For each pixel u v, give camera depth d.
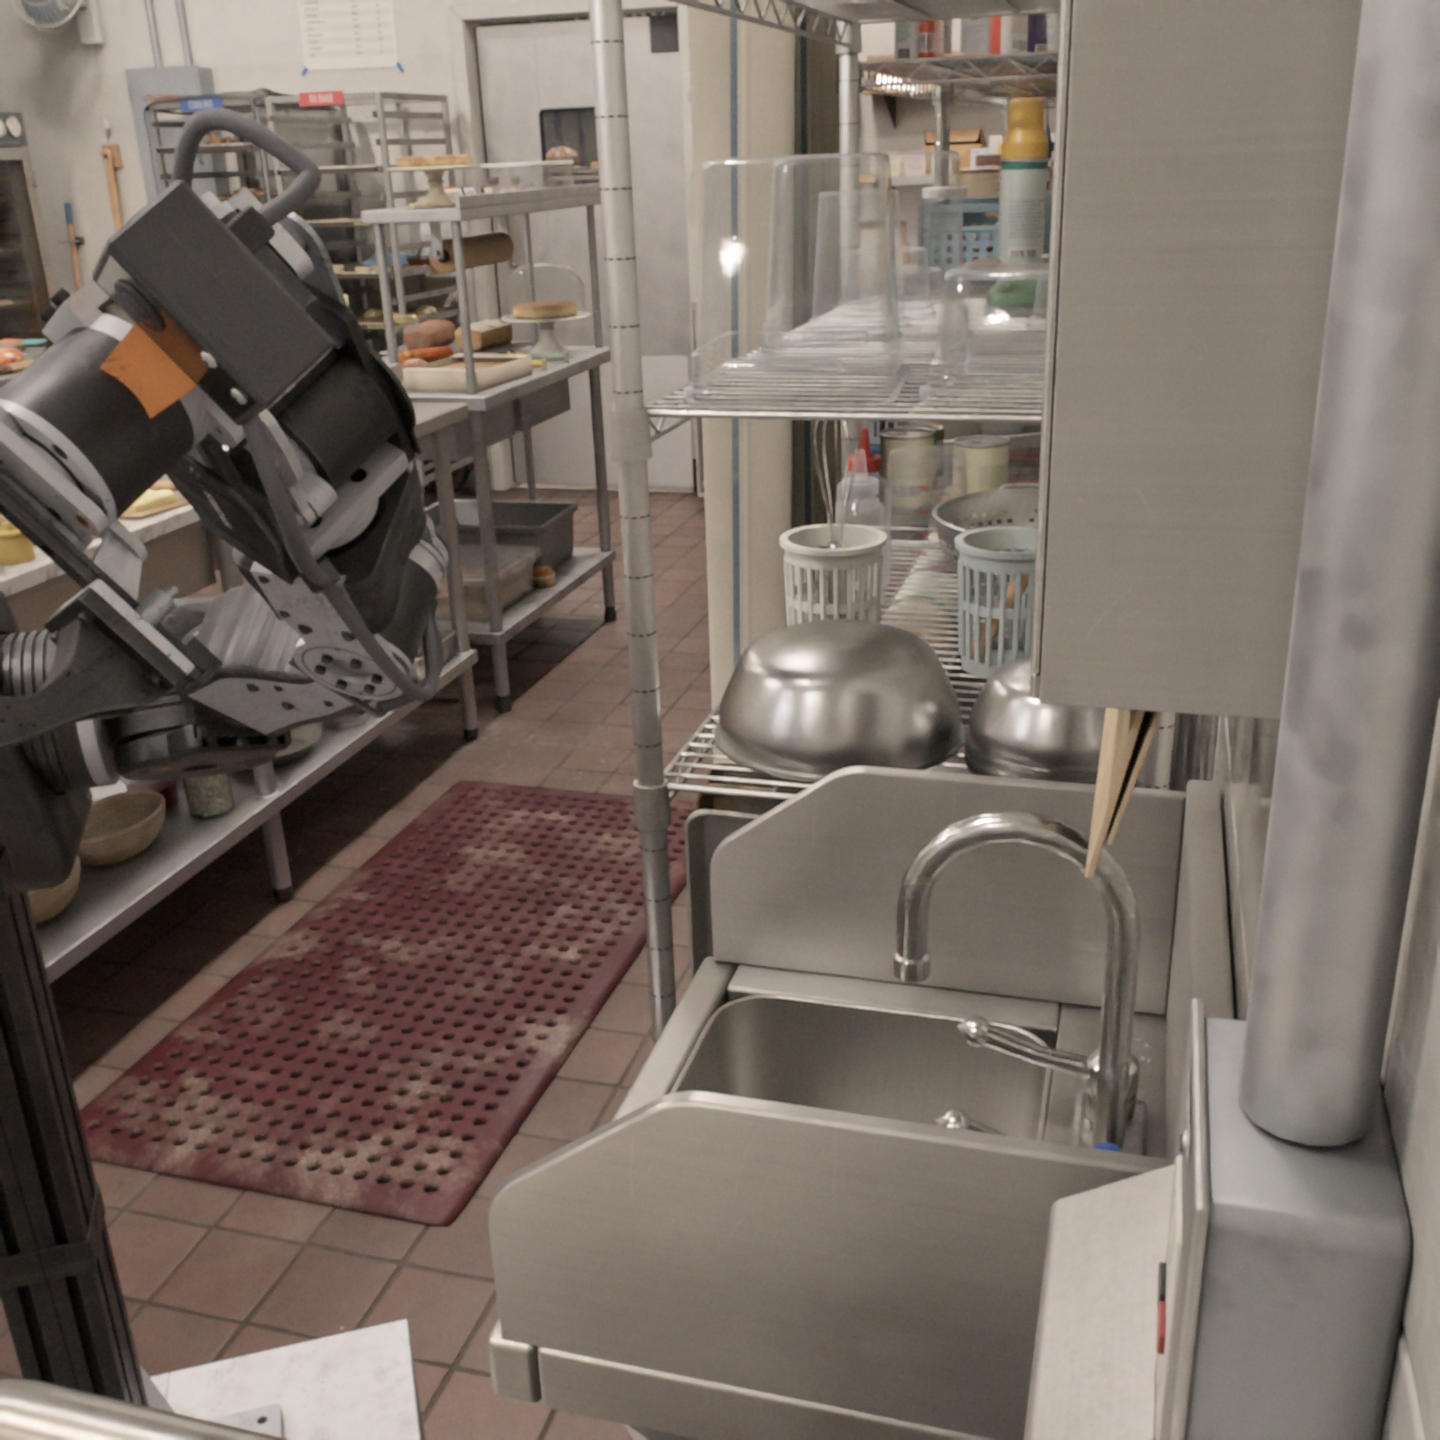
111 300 0.526
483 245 4.163
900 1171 0.694
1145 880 1.054
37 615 2.413
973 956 1.116
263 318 0.461
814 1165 0.707
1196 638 0.563
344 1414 1.254
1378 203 0.256
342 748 3.286
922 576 2.668
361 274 6.008
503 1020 2.656
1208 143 0.500
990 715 1.260
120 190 6.946
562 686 4.359
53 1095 0.941
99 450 0.490
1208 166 0.503
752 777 1.549
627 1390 0.799
